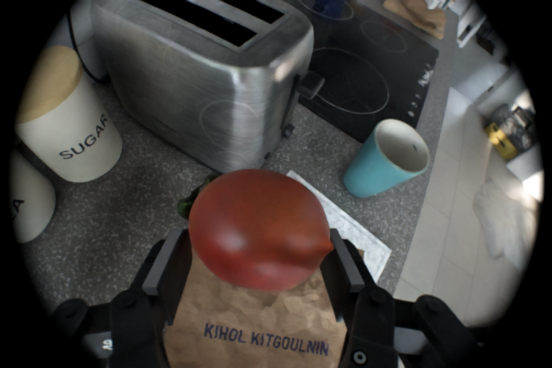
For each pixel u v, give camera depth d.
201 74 0.200
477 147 1.979
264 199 0.087
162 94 0.250
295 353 0.260
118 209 0.298
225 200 0.090
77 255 0.262
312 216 0.088
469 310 1.264
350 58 0.548
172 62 0.204
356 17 0.661
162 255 0.089
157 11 0.204
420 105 0.525
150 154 0.343
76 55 0.214
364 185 0.338
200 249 0.094
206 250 0.090
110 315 0.062
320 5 0.649
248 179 0.095
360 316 0.067
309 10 0.620
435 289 1.288
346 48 0.565
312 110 0.444
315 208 0.091
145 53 0.212
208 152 0.303
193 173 0.343
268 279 0.084
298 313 0.281
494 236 1.524
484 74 2.782
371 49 0.590
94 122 0.254
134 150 0.340
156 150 0.347
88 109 0.238
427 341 0.068
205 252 0.091
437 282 1.310
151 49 0.205
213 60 0.189
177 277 0.093
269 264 0.081
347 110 0.461
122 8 0.200
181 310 0.255
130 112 0.339
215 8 0.222
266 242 0.080
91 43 0.334
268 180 0.094
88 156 0.269
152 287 0.075
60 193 0.289
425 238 1.430
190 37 0.196
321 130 0.431
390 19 0.727
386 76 0.547
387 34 0.654
